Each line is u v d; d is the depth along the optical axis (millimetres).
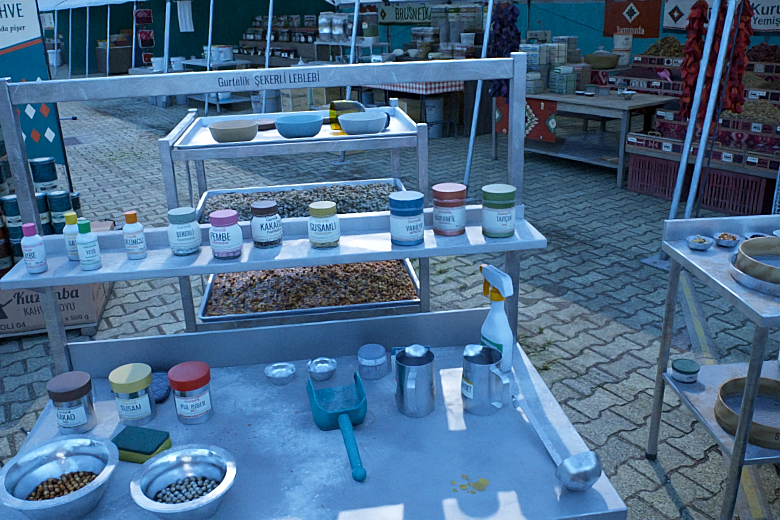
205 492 1108
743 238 2258
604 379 3058
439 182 6475
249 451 1242
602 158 6358
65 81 1270
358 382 1354
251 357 1539
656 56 6737
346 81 1341
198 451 1149
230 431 1303
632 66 6987
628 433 2671
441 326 1576
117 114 11635
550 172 6710
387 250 1323
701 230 2253
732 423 2022
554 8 10731
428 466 1186
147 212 5846
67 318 3579
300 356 1555
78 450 1174
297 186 2077
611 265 4357
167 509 1008
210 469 1148
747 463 1924
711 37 4024
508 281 1408
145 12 13077
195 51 14102
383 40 14598
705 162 5311
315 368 1499
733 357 3195
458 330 1586
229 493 1135
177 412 1330
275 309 1787
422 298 1752
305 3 15263
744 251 2015
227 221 1280
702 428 2679
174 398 1321
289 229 1426
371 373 1459
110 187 6736
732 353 3232
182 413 1319
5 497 1027
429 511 1080
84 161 7994
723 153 5177
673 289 2272
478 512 1074
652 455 2503
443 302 3902
